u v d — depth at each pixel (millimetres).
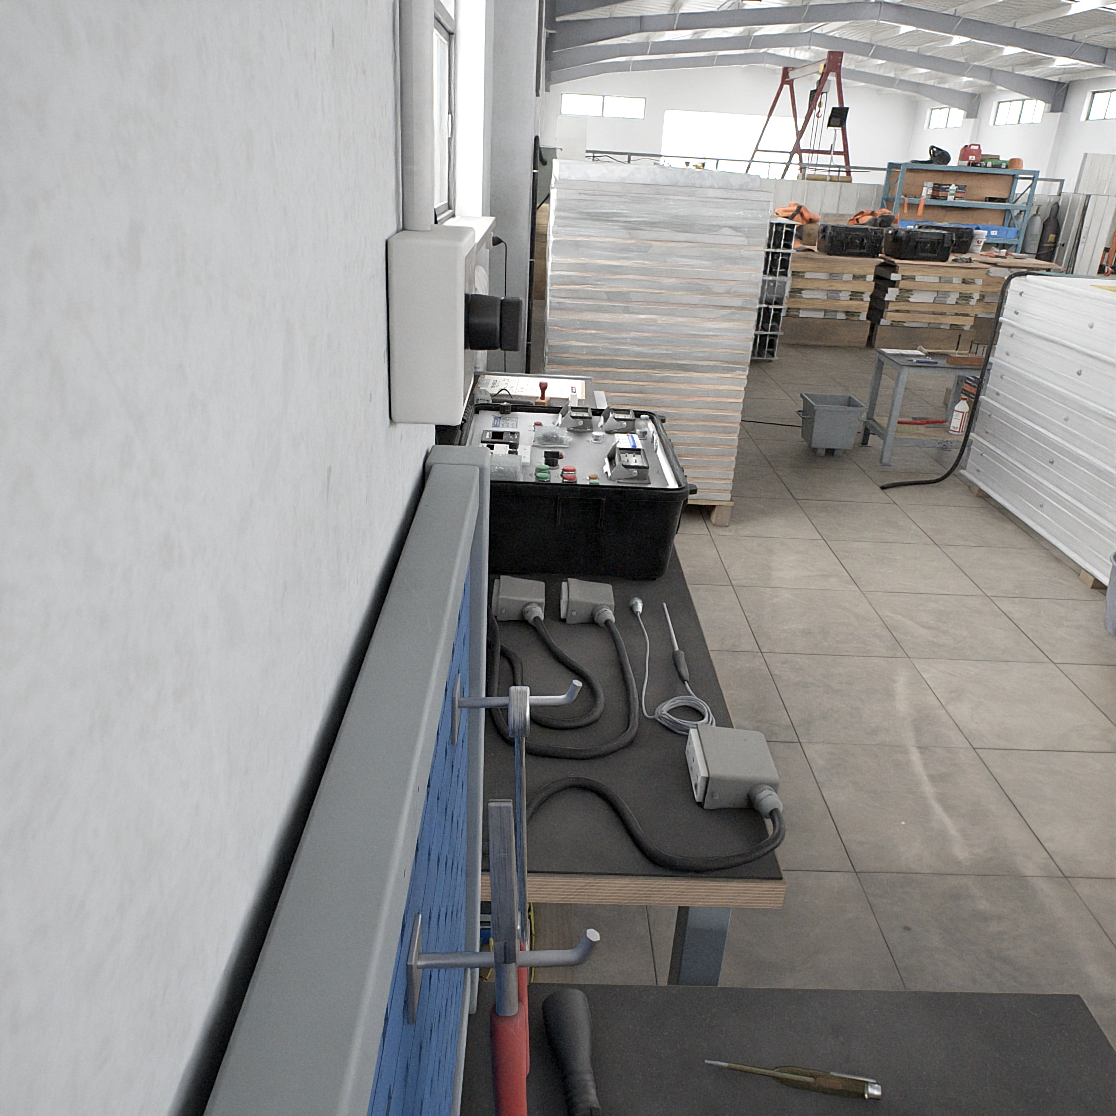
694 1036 770
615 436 1749
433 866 421
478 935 759
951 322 8095
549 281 3572
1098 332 3663
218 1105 187
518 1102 341
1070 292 3884
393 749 300
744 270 3568
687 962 1045
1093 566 3662
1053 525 3954
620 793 1058
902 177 10995
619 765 1106
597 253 3532
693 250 3530
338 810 271
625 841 984
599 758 1117
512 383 2718
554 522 1514
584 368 3717
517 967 334
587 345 3679
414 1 394
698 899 952
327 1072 195
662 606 1473
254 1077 193
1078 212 11321
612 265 3545
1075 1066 762
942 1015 802
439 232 433
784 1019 790
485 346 454
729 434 3841
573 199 3445
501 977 329
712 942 1033
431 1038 449
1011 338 4373
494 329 447
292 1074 194
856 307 8046
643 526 1520
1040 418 4095
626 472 1541
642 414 1930
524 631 1401
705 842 990
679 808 1039
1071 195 11469
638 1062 745
